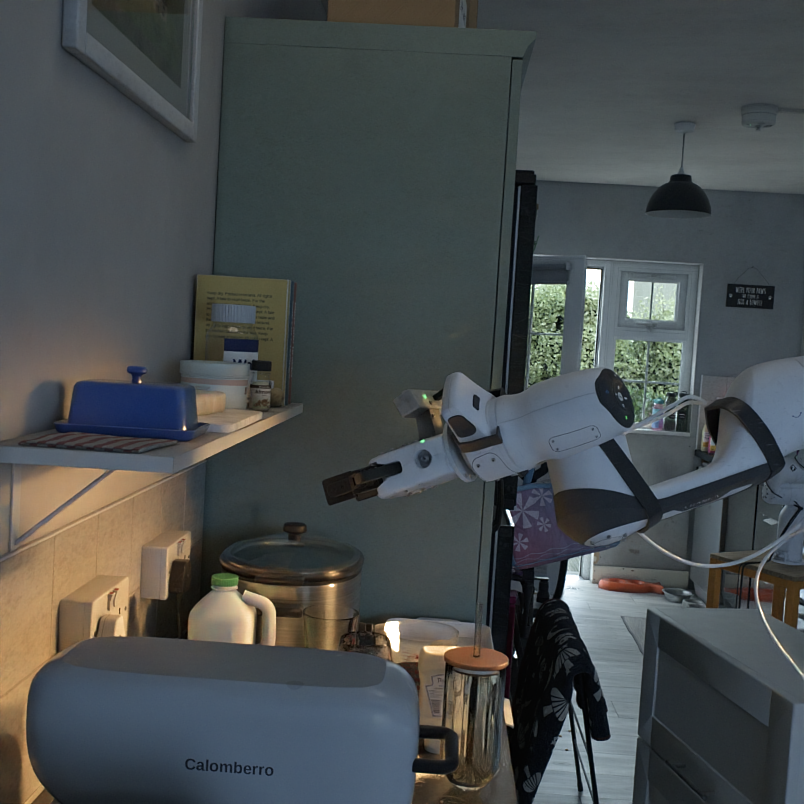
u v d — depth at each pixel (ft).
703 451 20.811
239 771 2.463
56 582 4.094
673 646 8.997
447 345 6.481
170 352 5.657
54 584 4.074
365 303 6.487
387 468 3.747
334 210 6.460
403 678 2.662
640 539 21.307
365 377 6.515
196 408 4.101
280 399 5.866
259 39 6.417
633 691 14.682
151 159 5.087
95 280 4.396
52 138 3.838
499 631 9.709
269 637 5.118
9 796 3.759
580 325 19.510
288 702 2.467
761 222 20.849
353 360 6.512
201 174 6.094
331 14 6.692
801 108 13.815
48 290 3.890
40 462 3.413
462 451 3.640
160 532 5.593
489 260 6.438
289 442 6.560
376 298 6.482
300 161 6.451
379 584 6.591
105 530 4.661
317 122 6.432
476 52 6.365
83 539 4.377
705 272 20.956
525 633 13.616
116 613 4.454
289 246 6.486
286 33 6.407
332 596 5.492
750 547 17.238
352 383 6.521
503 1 10.249
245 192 6.477
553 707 9.213
